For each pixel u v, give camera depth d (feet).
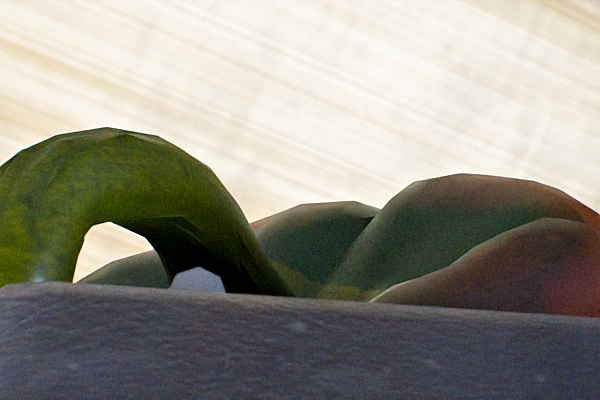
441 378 0.185
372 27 1.064
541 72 1.111
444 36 1.082
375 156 1.091
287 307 0.197
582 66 1.120
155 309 0.194
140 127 1.035
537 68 1.110
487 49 1.094
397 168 1.098
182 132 1.044
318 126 1.072
